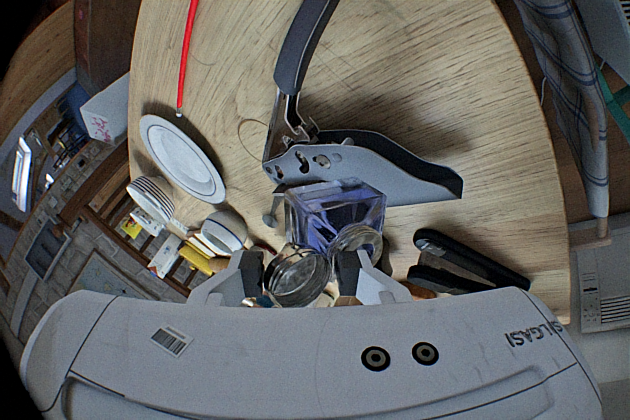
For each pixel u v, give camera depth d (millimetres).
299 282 140
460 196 185
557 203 185
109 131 1105
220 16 173
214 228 445
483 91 151
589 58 141
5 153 1027
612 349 530
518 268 275
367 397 53
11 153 1541
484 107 159
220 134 305
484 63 136
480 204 229
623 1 145
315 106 220
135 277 1869
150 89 285
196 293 88
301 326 72
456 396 54
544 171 171
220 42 196
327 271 136
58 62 1230
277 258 116
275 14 161
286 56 163
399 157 212
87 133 2939
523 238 235
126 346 53
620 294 586
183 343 59
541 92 674
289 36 151
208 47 204
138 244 1948
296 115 221
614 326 546
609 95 414
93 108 958
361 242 138
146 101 311
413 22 135
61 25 916
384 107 195
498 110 156
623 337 517
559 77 255
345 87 194
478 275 300
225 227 451
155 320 64
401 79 171
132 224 843
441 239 281
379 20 142
